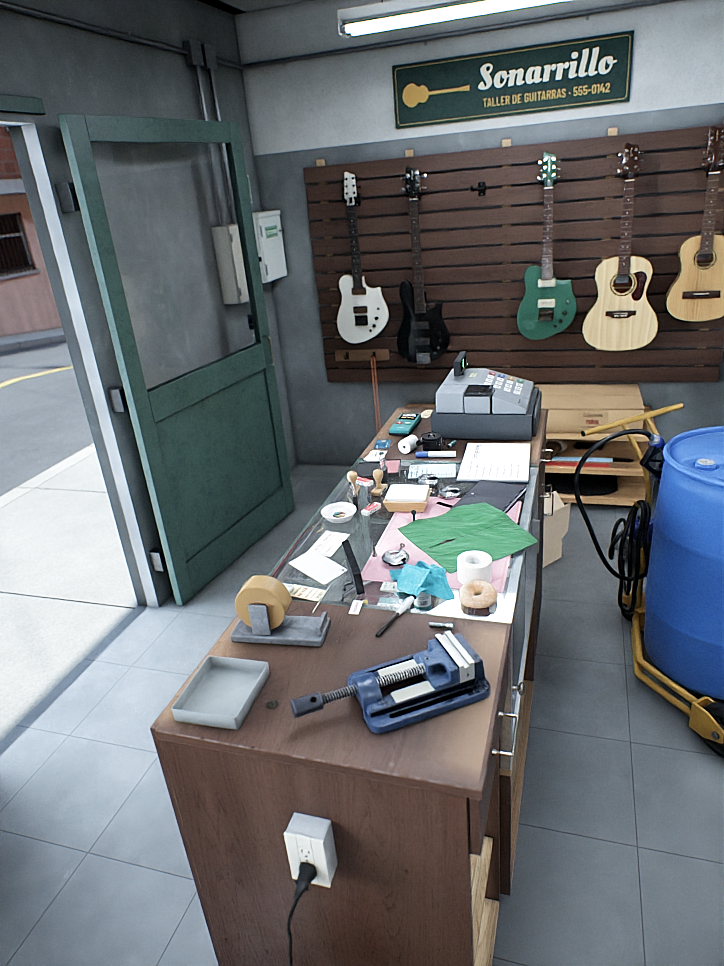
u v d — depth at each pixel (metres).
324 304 4.195
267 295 4.230
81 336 2.731
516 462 2.109
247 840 1.262
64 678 2.839
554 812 2.051
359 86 3.654
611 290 3.543
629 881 1.836
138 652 2.958
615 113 3.364
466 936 1.189
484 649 1.321
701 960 1.642
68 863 2.037
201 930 1.816
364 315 4.022
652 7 3.148
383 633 1.395
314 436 4.659
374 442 2.411
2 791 2.313
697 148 3.325
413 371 4.208
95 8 2.669
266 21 3.655
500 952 1.699
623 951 1.676
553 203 3.616
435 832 1.098
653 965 1.641
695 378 3.739
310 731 1.163
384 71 3.588
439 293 3.958
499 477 2.019
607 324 3.611
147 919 1.857
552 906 1.792
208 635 3.027
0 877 2.014
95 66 2.684
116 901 1.912
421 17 2.673
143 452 2.917
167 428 3.038
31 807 2.240
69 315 2.705
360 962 1.322
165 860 2.017
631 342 3.609
